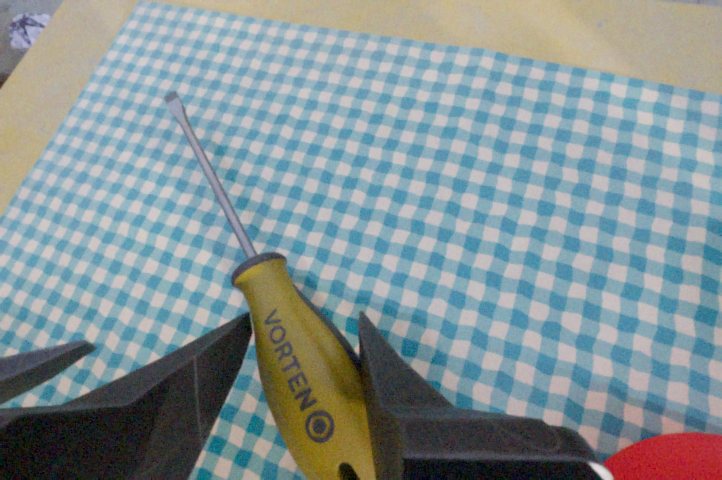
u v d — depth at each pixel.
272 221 0.157
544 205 0.140
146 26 0.209
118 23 0.216
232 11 0.204
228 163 0.170
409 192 0.150
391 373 0.077
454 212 0.144
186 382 0.086
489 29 0.172
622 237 0.132
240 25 0.198
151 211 0.168
